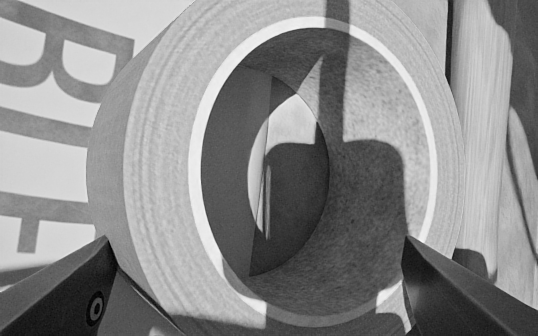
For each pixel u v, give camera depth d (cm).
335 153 17.6
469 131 19.6
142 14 14.4
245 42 10.5
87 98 13.4
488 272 19.0
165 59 9.5
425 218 13.5
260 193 16.5
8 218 12.3
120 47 14.0
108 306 13.5
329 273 14.6
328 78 15.3
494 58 19.8
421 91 13.6
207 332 9.8
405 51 13.3
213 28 10.1
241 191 16.0
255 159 16.3
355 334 11.9
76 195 13.2
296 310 11.6
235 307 10.1
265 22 10.8
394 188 14.9
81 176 13.3
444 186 14.0
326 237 16.6
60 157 13.0
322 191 18.0
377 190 15.6
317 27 11.7
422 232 13.4
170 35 9.6
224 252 15.5
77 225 13.2
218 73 10.1
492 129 19.6
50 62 13.0
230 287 10.1
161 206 9.4
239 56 10.4
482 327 8.7
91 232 13.4
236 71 16.0
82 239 13.2
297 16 11.3
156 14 14.6
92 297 10.7
